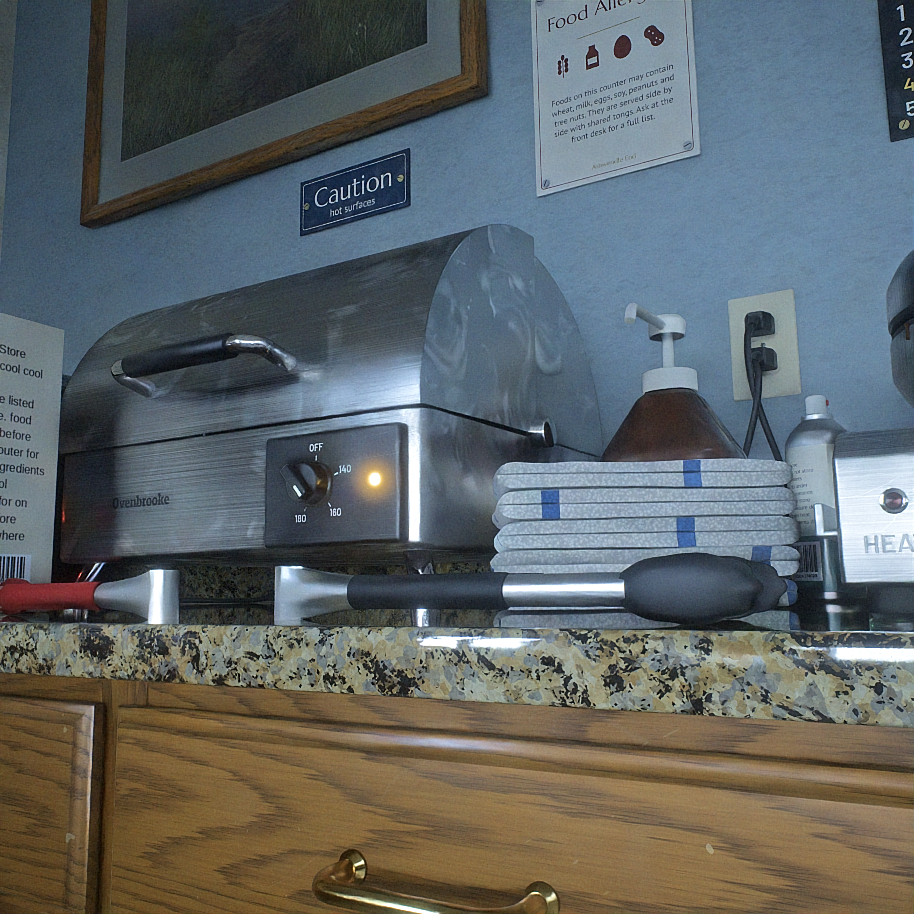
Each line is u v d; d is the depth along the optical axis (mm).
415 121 1254
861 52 948
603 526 587
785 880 314
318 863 419
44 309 1662
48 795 526
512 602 412
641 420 823
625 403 1039
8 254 1747
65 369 1606
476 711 408
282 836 432
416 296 688
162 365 738
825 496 753
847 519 407
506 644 359
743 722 347
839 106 953
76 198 1652
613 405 1046
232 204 1430
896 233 908
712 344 994
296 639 416
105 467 833
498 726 401
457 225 1195
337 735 429
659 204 1047
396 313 689
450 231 1199
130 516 807
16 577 769
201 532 757
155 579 545
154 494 793
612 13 1106
